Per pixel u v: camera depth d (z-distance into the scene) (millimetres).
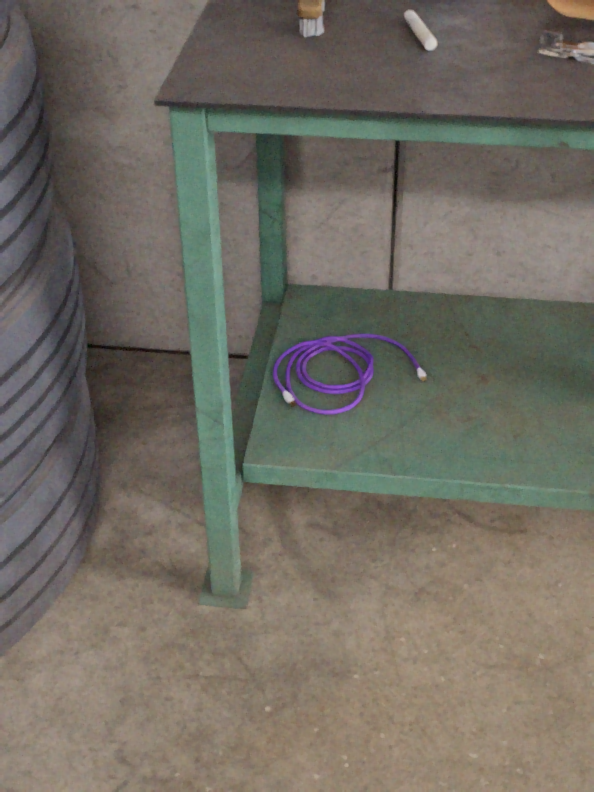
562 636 1774
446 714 1663
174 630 1791
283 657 1748
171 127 1322
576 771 1587
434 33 1417
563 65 1334
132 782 1581
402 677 1716
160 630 1792
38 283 1554
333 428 1836
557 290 2149
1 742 1634
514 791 1564
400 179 2053
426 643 1766
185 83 1304
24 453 1580
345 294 2142
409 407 1876
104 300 2304
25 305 1515
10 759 1611
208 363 1537
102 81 2001
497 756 1607
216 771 1593
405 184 2050
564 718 1656
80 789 1573
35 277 1553
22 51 1450
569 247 2087
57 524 1733
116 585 1867
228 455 1644
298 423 1846
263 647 1763
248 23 1450
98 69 1988
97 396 2258
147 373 2316
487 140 1283
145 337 2350
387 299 2127
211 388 1564
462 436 1817
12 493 1636
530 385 1919
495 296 2175
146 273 2248
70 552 1808
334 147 2023
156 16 1913
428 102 1257
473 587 1855
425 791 1565
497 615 1809
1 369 1476
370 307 2107
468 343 2015
